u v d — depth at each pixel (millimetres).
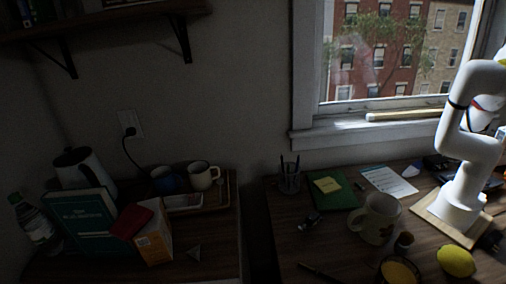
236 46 676
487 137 491
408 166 883
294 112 787
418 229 606
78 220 467
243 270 705
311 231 645
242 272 652
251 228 1096
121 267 517
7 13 427
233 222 636
